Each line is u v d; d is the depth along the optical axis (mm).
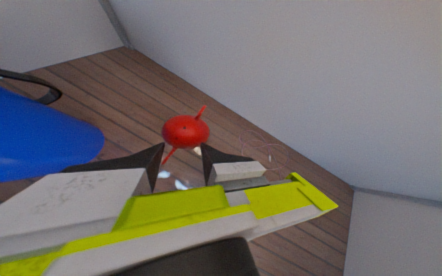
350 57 192
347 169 463
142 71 451
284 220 55
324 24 175
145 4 290
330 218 463
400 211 414
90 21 353
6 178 183
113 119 361
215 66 348
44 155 198
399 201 433
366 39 168
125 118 372
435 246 326
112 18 370
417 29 143
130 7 319
